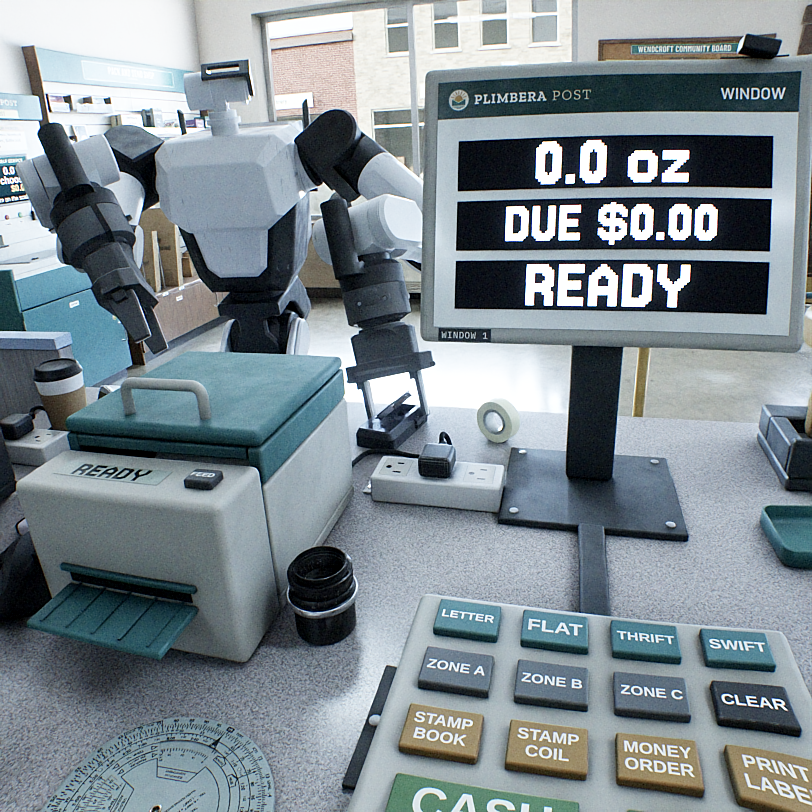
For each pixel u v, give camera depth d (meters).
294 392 0.522
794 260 0.498
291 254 1.206
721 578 0.519
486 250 0.560
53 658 0.461
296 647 0.471
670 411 3.039
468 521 0.621
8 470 0.695
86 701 0.421
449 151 0.558
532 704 0.375
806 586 0.498
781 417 0.698
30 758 0.379
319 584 0.454
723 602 0.490
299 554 0.482
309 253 5.761
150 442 0.477
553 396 3.291
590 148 0.527
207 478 0.425
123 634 0.408
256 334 1.284
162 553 0.427
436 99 0.555
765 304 0.507
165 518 0.414
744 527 0.586
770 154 0.491
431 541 0.592
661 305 0.528
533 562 0.555
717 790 0.311
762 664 0.381
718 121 0.499
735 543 0.563
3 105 3.186
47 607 0.436
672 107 0.507
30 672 0.447
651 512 0.607
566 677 0.386
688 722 0.352
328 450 0.588
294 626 0.492
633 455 0.736
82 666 0.454
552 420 0.841
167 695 0.428
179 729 0.393
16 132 3.313
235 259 1.177
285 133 1.139
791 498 0.627
